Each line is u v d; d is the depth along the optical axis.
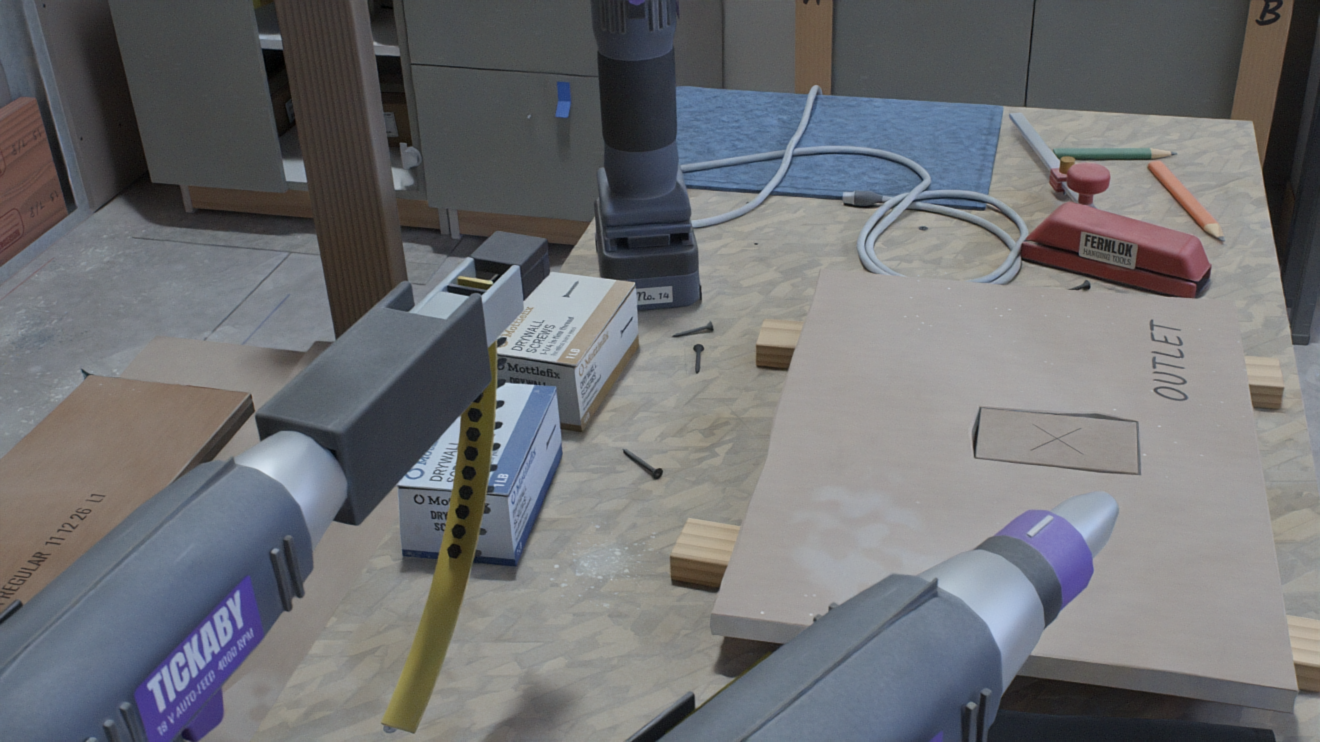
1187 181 1.323
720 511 0.945
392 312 0.665
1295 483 0.947
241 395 1.639
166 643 0.497
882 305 1.088
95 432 1.588
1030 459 0.920
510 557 0.903
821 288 1.112
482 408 0.736
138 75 2.976
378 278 1.702
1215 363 1.005
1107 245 1.161
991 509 0.880
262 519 0.545
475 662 0.837
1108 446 0.929
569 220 2.998
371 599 0.886
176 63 2.939
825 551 0.853
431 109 2.834
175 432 1.582
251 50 2.881
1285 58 3.021
